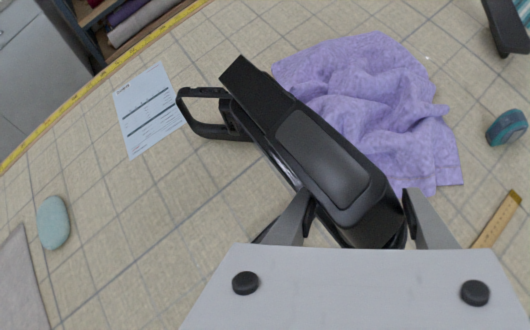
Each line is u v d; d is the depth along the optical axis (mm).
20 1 1342
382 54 576
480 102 531
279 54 668
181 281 490
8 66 1500
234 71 197
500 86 538
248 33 716
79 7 1809
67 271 531
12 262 555
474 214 448
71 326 481
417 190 133
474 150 494
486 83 547
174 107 655
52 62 1692
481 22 618
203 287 480
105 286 506
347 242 161
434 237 95
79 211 586
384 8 681
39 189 634
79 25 1693
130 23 1951
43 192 628
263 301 60
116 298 494
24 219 605
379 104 512
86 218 576
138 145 629
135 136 641
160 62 729
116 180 602
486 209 447
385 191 117
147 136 635
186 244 517
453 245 88
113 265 522
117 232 550
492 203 448
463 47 595
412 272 61
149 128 643
